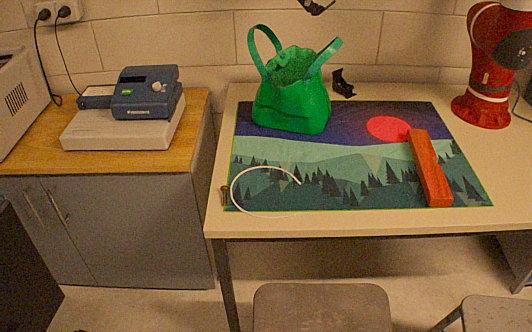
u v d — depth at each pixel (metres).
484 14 0.898
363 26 1.229
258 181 0.949
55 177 1.094
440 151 1.031
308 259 1.664
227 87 1.389
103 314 1.457
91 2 1.160
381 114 1.179
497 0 1.140
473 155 1.017
